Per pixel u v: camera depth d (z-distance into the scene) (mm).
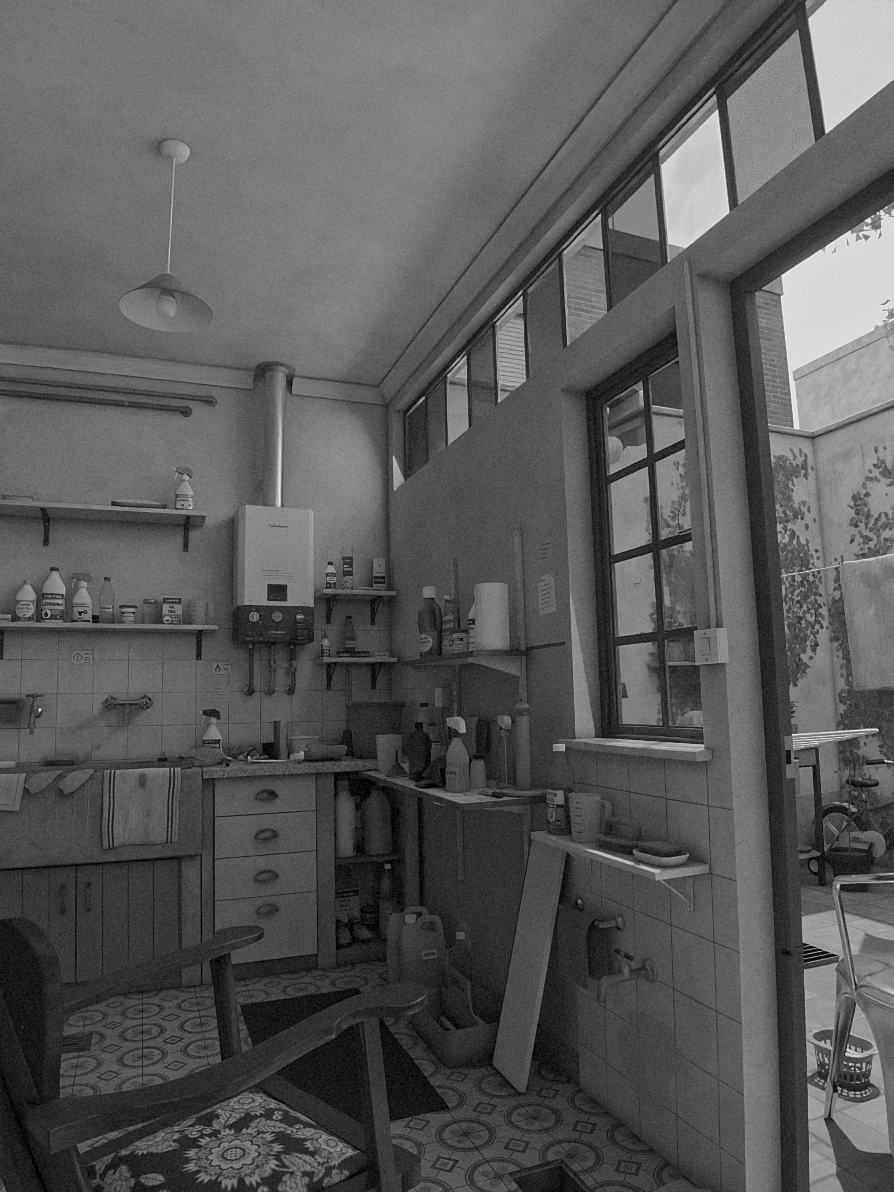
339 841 3341
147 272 2860
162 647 3531
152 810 2941
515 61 1914
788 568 5016
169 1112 858
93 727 3381
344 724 3805
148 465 3604
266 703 3677
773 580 1676
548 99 2049
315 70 1928
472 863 2900
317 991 2931
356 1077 2230
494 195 2468
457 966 3002
